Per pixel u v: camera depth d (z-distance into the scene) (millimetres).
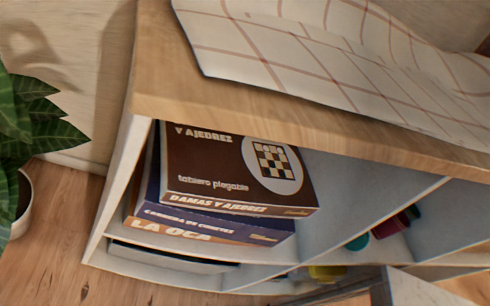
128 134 204
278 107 121
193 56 196
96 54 610
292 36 188
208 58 178
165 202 286
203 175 264
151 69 187
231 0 261
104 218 334
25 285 616
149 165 356
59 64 689
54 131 449
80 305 537
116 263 572
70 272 633
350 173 136
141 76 181
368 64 104
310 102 113
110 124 744
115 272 556
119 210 409
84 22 568
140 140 201
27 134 276
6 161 501
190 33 219
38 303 562
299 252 195
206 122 148
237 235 241
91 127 793
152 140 402
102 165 886
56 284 606
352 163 136
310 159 256
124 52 567
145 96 163
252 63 160
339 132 79
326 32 171
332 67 127
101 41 579
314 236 174
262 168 238
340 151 81
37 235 760
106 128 763
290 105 119
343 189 143
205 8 272
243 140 288
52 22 610
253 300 351
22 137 273
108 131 767
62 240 731
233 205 225
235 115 131
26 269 661
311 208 155
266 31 203
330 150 88
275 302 281
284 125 110
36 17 622
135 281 561
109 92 667
